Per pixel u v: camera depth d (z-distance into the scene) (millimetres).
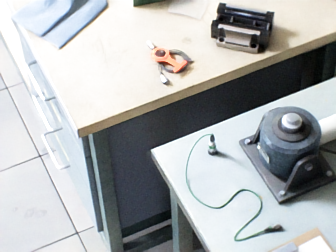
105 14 2393
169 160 2152
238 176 2118
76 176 2671
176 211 2317
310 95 2257
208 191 2096
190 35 2338
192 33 2342
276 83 2528
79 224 2994
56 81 2259
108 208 2523
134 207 2672
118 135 2389
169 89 2231
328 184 2096
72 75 2269
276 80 2518
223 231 2030
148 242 2760
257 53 2293
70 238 2962
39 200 3055
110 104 2209
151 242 2767
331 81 2282
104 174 2399
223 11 2320
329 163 2131
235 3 2402
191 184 2109
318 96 2254
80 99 2222
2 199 3063
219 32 2296
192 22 2365
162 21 2371
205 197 2086
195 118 2482
